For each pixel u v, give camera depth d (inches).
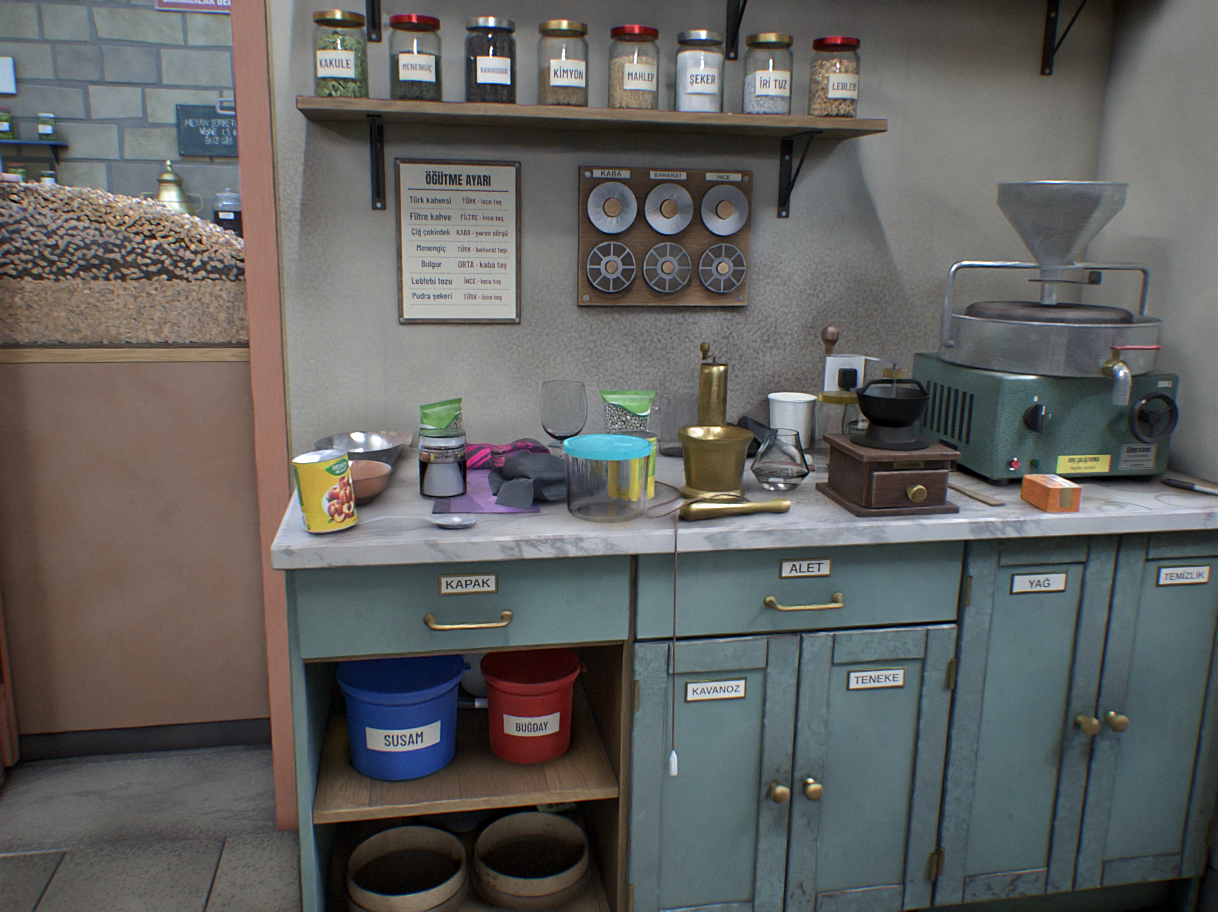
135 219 85.64
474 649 59.21
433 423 66.01
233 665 93.78
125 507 88.96
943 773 66.80
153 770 91.22
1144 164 78.14
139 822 83.42
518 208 75.39
